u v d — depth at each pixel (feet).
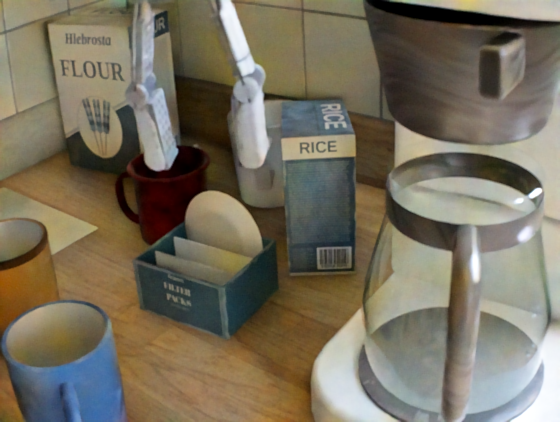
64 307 1.719
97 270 2.469
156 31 2.991
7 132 3.174
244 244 2.224
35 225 2.089
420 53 1.249
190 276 2.089
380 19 1.289
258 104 1.154
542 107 1.300
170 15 3.372
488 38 1.179
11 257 2.154
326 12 2.826
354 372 1.718
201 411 1.839
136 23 1.101
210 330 2.124
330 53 2.879
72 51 2.985
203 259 2.303
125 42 2.839
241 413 1.828
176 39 3.403
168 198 2.468
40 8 3.134
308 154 2.202
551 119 1.635
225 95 3.254
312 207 2.275
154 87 1.200
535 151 1.689
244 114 1.151
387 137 2.787
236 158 2.772
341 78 2.889
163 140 1.214
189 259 2.336
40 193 3.037
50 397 1.515
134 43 1.120
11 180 3.177
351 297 2.260
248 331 2.135
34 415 1.551
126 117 2.987
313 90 3.000
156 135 1.203
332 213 2.284
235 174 3.092
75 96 3.079
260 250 2.230
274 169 2.722
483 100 1.252
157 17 2.981
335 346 1.810
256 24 3.065
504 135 1.296
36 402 1.527
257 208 2.812
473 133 1.295
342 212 2.283
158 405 1.863
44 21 3.170
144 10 1.102
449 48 1.210
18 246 2.145
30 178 3.183
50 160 3.350
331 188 2.250
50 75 3.274
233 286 2.076
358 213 2.735
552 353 1.714
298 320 2.170
